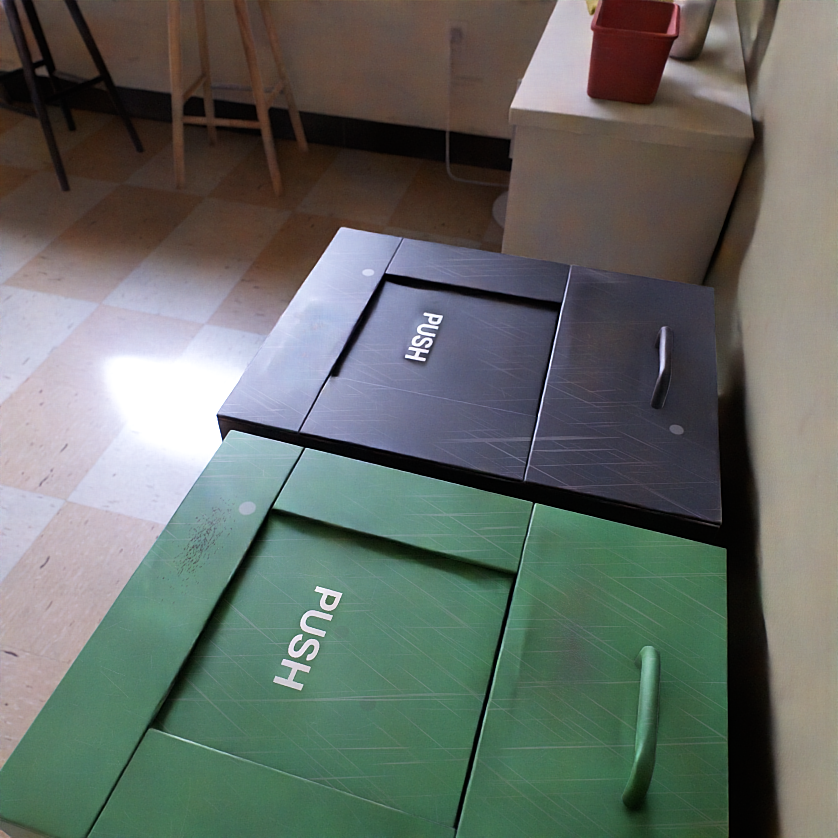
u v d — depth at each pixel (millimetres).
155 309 1923
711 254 1027
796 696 457
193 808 421
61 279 2010
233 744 453
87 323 1874
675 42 1077
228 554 545
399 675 487
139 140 2542
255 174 2471
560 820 421
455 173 2510
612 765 443
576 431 644
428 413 656
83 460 1543
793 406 574
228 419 649
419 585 537
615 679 482
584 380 693
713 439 641
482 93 2381
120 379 1726
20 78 2793
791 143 744
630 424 652
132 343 1821
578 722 461
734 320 835
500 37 2251
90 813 418
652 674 450
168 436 1598
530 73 1041
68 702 463
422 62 2364
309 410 656
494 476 608
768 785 471
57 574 1344
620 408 666
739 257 876
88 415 1638
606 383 690
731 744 556
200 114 2698
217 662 491
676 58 1091
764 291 731
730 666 596
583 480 604
